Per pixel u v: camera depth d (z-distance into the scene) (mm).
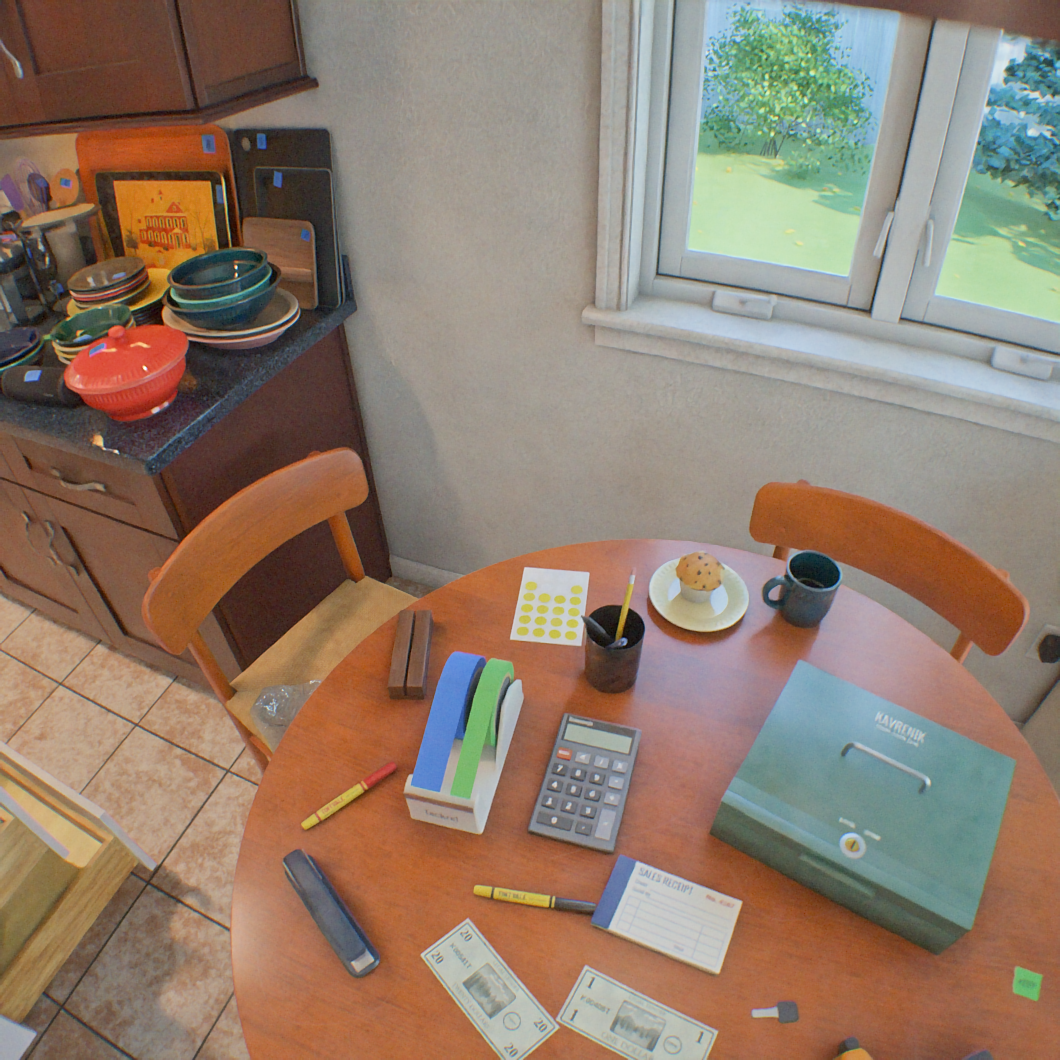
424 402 1729
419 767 815
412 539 2080
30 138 1628
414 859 815
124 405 1175
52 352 1463
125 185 1592
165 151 1504
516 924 757
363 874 799
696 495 1608
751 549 1646
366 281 1562
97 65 1067
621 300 1365
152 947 1362
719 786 882
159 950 1358
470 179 1322
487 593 1136
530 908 771
